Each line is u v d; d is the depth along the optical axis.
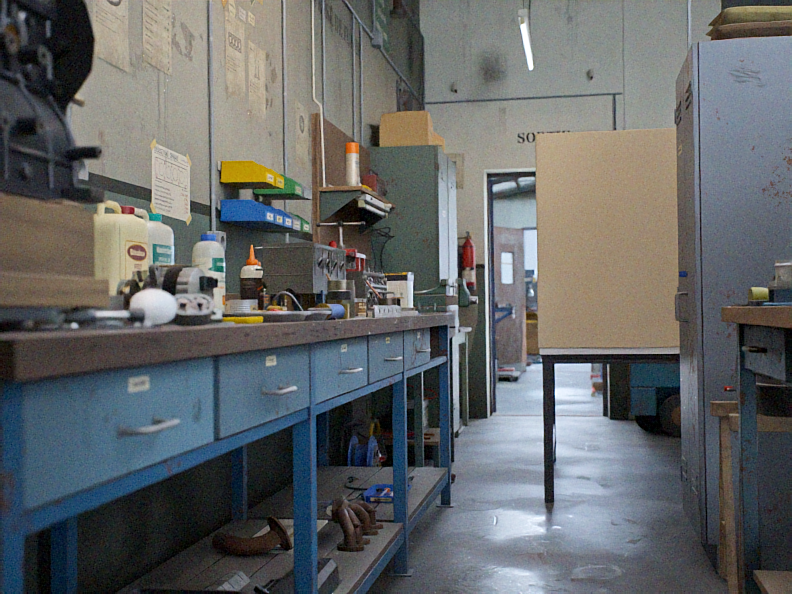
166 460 1.465
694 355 3.478
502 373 12.441
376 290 3.496
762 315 2.091
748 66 3.391
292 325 1.994
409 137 6.148
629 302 4.591
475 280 8.195
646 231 4.583
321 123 4.867
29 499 1.092
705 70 3.414
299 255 2.774
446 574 3.425
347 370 2.497
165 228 2.700
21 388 1.075
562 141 4.647
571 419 8.112
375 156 6.128
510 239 13.803
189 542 3.278
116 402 1.297
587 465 5.744
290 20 4.545
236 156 3.788
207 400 1.613
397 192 6.102
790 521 3.349
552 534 4.009
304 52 4.772
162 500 3.071
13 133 1.283
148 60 3.018
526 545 3.828
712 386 3.396
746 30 3.584
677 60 8.035
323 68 5.086
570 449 6.398
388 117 6.165
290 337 1.979
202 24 3.467
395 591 3.227
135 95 2.928
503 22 8.271
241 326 1.687
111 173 2.768
